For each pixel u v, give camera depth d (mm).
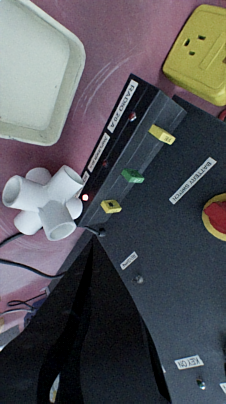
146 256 270
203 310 209
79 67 124
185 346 227
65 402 71
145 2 139
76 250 430
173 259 236
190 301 220
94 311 64
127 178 210
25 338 60
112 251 330
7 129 138
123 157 195
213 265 199
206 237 204
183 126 221
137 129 173
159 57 180
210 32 150
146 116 166
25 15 109
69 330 63
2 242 268
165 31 164
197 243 212
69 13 121
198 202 210
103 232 339
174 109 180
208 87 154
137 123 170
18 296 503
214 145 195
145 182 268
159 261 253
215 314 199
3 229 252
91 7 124
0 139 158
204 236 206
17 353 53
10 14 105
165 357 250
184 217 223
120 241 313
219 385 198
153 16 149
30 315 666
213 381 203
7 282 393
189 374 224
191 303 220
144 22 149
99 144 215
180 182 226
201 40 156
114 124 194
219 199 188
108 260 85
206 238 204
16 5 104
